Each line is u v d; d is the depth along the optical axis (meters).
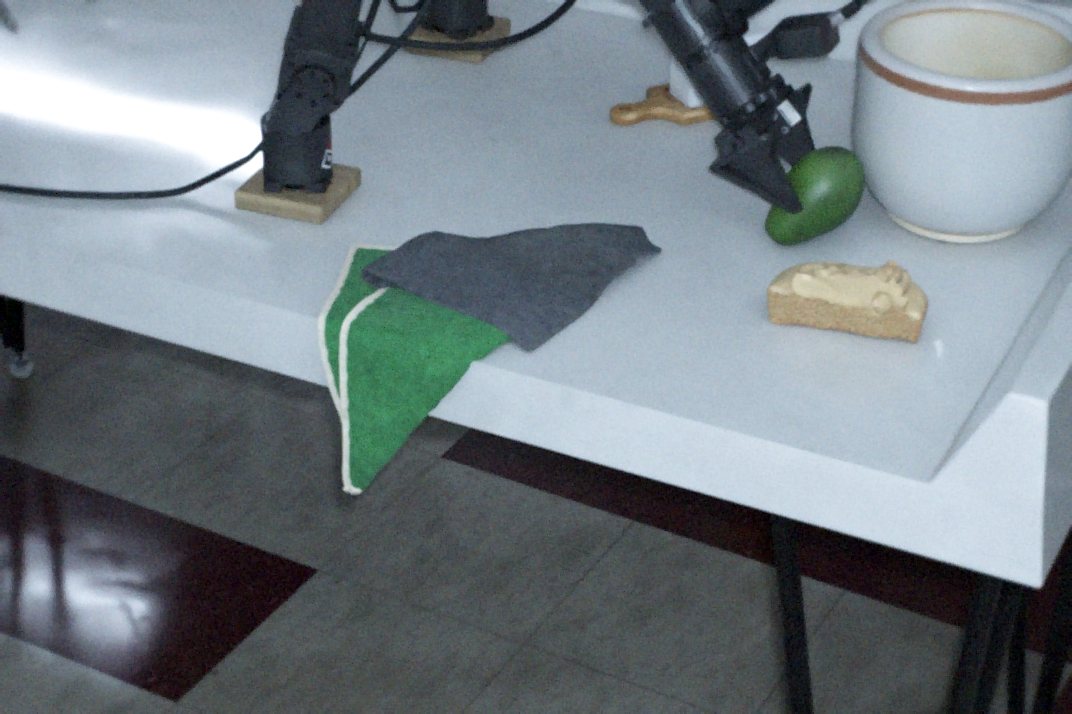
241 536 2.933
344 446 1.781
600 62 2.205
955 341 1.749
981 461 1.556
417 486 3.039
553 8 2.323
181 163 1.997
